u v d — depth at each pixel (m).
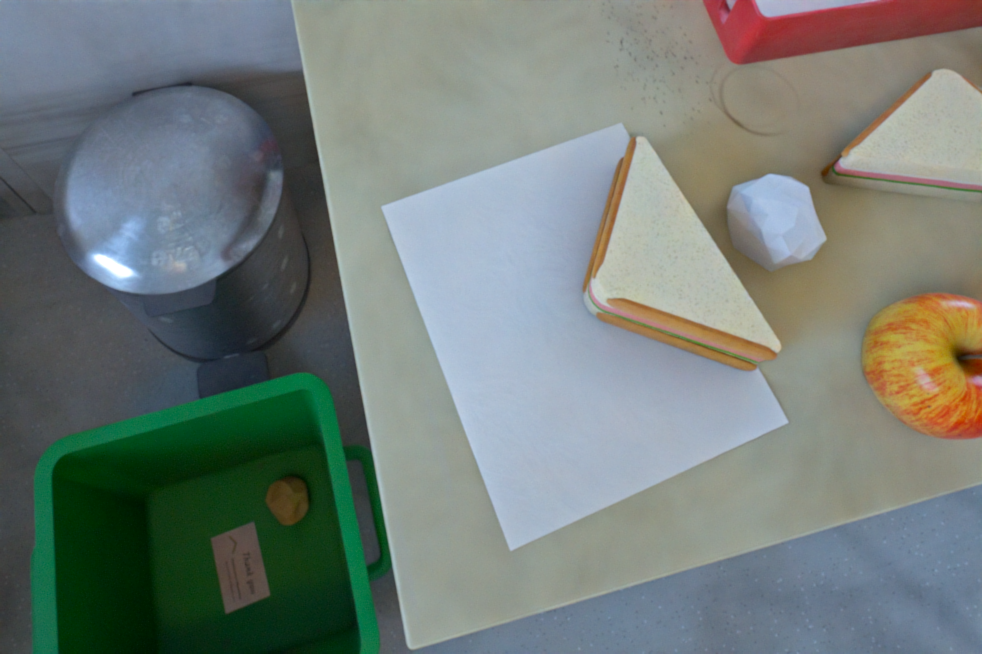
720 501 0.445
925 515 1.112
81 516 0.876
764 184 0.502
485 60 0.581
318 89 0.564
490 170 0.536
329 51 0.579
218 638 1.006
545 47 0.588
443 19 0.597
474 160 0.541
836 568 1.076
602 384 0.472
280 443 1.069
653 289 0.455
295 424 1.006
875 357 0.456
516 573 0.424
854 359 0.486
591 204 0.527
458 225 0.517
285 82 1.108
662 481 0.449
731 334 0.445
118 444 0.865
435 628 0.411
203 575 1.038
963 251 0.523
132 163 0.908
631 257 0.464
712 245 0.469
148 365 1.170
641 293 0.453
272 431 1.003
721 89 0.576
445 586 0.420
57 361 1.168
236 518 1.071
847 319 0.498
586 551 0.431
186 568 1.041
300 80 1.112
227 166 0.916
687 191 0.536
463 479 0.445
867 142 0.508
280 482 1.066
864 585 1.068
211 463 1.055
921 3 0.552
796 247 0.483
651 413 0.465
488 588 0.420
